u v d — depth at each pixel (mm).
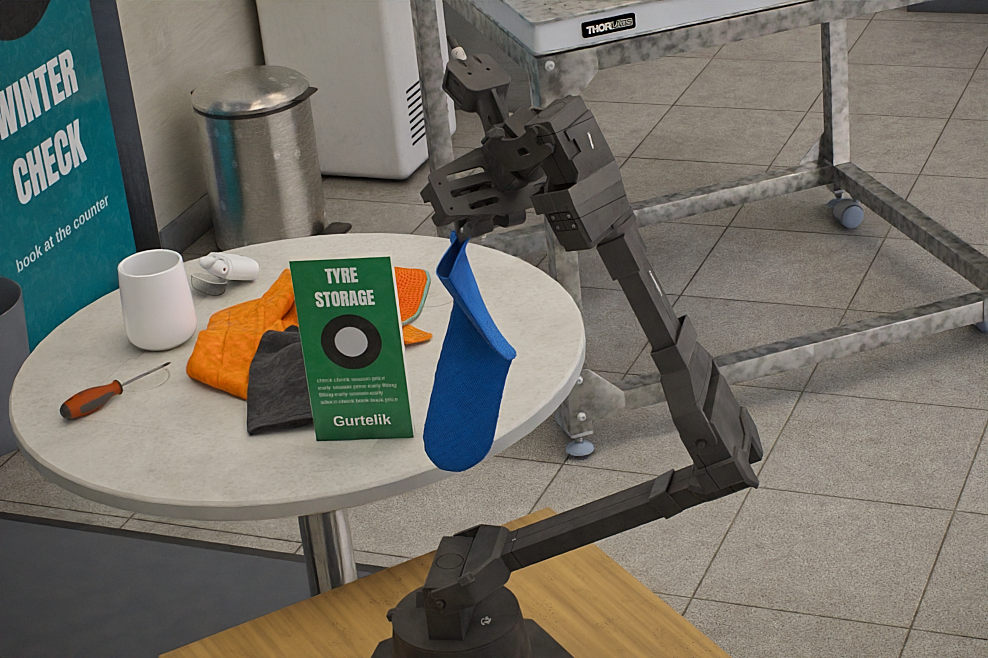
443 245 2634
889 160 4633
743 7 3344
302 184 4400
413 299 2490
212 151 4359
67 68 4101
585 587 2171
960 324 3732
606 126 4987
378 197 4730
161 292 2400
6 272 3971
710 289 4139
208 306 2539
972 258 3887
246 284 2586
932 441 3531
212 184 4409
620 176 1776
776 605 3147
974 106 4871
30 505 3636
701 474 1830
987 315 3740
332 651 2112
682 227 4419
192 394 2335
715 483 1831
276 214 4390
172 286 2406
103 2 4264
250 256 2662
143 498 2143
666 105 5073
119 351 2452
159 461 2205
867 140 4749
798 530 3326
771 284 4132
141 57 4355
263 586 3323
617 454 3596
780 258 4235
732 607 3153
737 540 3317
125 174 4439
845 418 3630
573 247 1768
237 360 2355
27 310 4045
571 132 1742
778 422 3640
